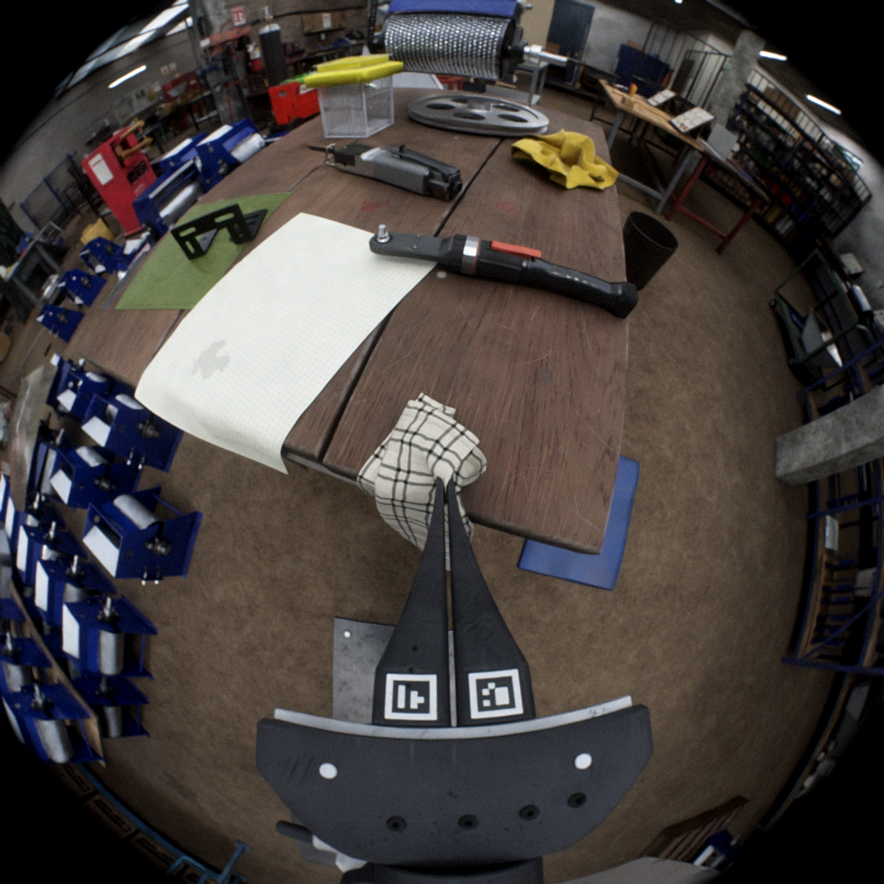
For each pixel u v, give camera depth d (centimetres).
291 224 30.3
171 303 26.6
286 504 102.6
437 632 10.9
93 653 49.0
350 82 27.1
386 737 7.7
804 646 68.7
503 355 25.5
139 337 25.2
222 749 66.4
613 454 23.4
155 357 24.4
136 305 26.7
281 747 6.1
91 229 125.7
